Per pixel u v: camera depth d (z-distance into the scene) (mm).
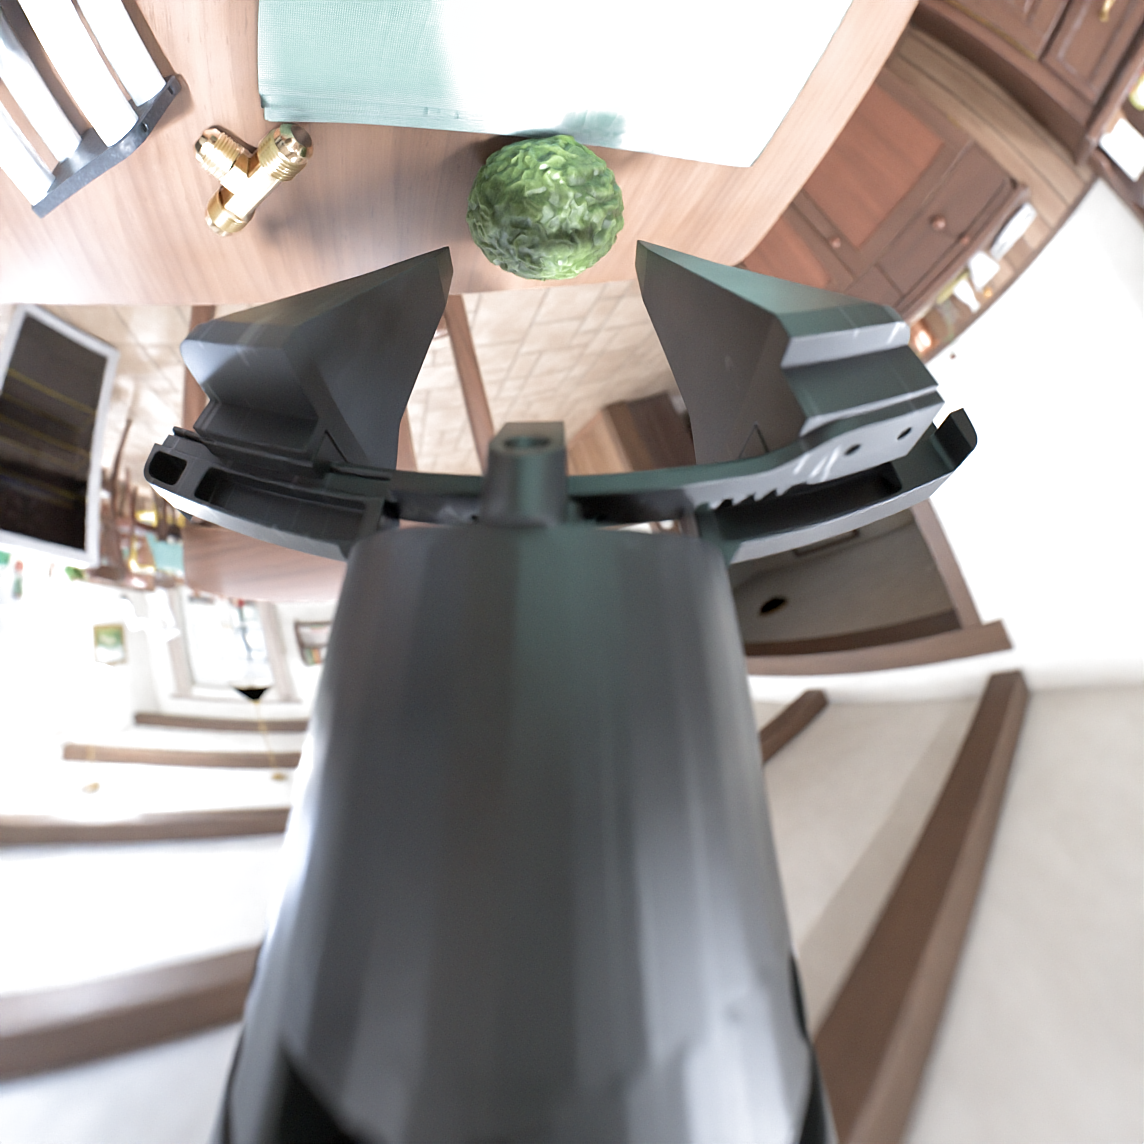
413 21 121
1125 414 356
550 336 1967
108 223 128
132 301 162
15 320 659
